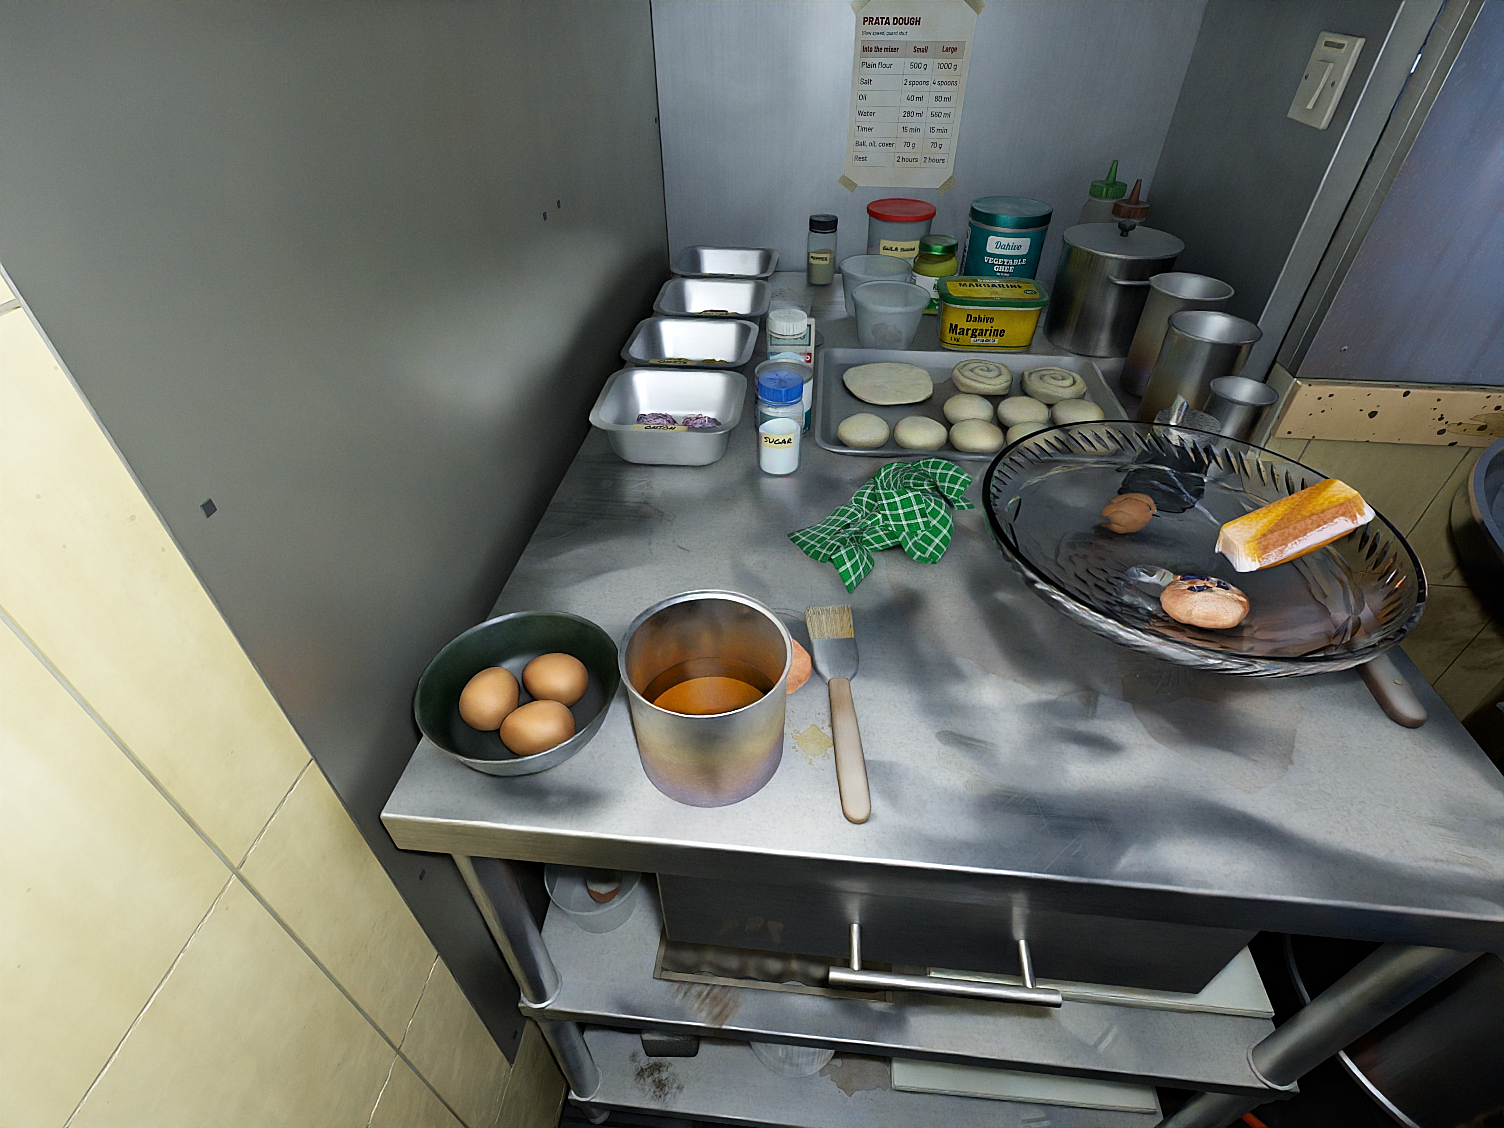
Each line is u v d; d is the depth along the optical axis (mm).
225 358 393
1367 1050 1009
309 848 486
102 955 344
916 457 897
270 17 409
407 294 559
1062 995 724
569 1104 1104
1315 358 909
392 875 589
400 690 584
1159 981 587
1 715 294
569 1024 854
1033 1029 771
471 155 643
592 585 721
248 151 399
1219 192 1059
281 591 445
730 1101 998
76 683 324
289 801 464
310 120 445
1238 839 515
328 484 482
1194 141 1142
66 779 322
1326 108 824
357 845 540
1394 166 783
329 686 496
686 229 1415
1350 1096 1112
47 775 313
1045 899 511
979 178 1311
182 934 389
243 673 420
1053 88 1216
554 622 606
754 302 1209
